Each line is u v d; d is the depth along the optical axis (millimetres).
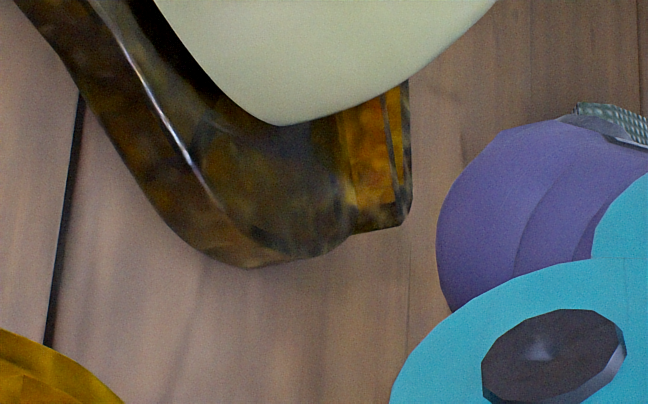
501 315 64
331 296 239
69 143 190
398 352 255
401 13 194
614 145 91
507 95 318
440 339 64
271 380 220
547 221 87
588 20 373
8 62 182
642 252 79
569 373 58
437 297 272
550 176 90
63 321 183
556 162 90
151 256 200
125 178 198
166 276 202
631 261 63
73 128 191
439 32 199
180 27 193
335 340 238
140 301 196
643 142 332
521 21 333
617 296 62
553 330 61
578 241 85
